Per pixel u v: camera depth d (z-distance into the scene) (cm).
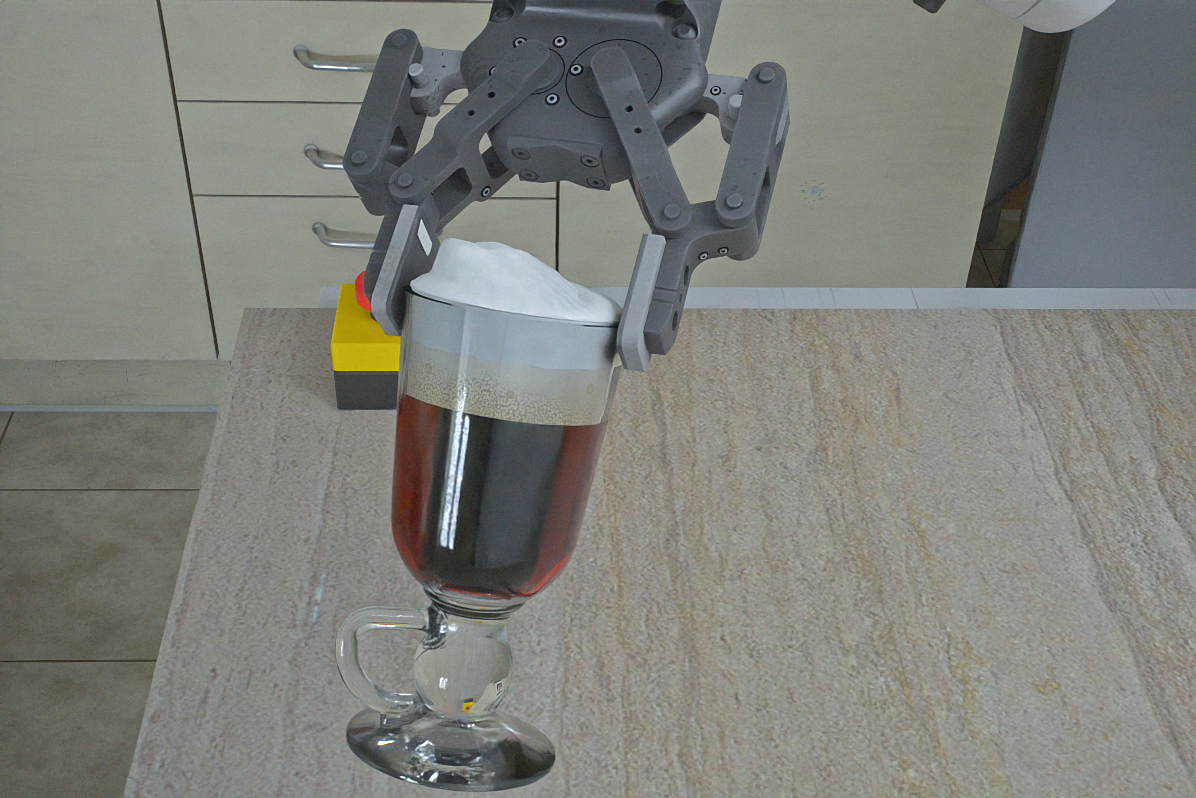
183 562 86.0
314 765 75.3
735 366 101.8
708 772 75.8
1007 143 235.8
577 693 79.5
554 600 84.6
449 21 188.7
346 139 198.9
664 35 48.5
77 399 233.6
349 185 203.4
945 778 76.0
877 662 81.8
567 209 207.0
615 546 88.1
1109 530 90.5
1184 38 198.3
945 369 102.3
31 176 200.7
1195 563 88.5
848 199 207.6
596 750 76.6
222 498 90.2
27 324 216.2
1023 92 231.8
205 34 188.7
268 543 87.4
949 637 83.4
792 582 86.3
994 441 96.6
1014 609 85.2
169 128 196.9
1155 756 77.5
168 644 81.2
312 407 97.1
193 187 202.7
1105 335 106.0
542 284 44.0
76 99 193.8
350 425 95.8
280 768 75.1
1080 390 101.0
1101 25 204.6
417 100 50.0
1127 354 104.3
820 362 102.5
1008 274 233.6
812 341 104.3
